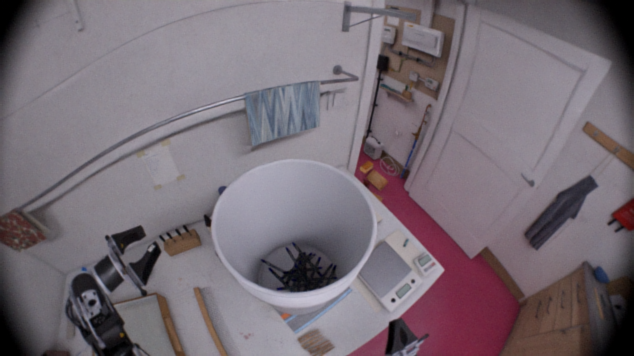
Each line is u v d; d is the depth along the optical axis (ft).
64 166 0.794
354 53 2.115
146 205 1.811
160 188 1.831
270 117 1.653
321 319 1.687
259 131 1.674
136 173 1.539
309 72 2.015
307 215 1.930
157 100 1.312
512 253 3.622
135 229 0.897
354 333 1.568
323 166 1.501
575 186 1.475
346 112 2.696
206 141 1.878
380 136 7.858
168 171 1.787
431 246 5.250
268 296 0.907
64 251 0.998
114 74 0.862
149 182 1.701
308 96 1.726
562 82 1.158
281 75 1.877
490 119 3.324
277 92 1.549
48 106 0.448
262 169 1.473
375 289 1.843
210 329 1.429
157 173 1.711
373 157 7.963
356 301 1.834
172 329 1.211
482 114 3.488
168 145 1.636
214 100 1.665
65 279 1.003
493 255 4.336
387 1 4.596
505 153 3.170
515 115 2.619
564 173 1.805
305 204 1.831
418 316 3.737
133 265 0.695
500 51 2.257
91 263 1.441
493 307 3.318
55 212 0.804
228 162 2.193
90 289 0.392
